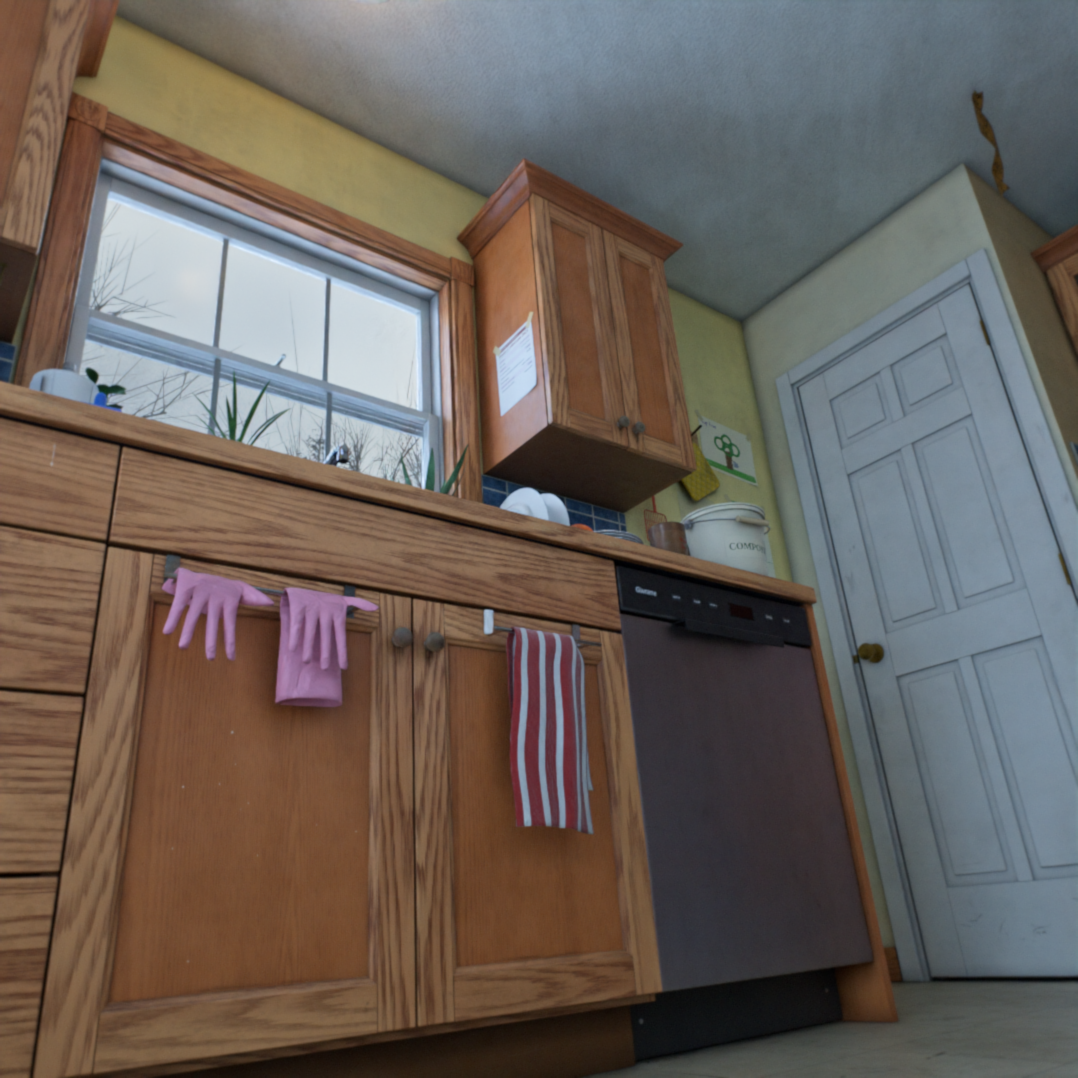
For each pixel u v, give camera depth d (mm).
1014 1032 1477
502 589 1517
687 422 2529
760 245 3173
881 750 2724
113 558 1141
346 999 1114
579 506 2585
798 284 3366
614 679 1598
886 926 2602
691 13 2337
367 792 1243
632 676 1638
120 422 1199
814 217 3063
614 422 2327
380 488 1421
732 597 1898
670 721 1654
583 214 2599
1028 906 2302
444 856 1267
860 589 2893
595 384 2353
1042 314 2787
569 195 2557
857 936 1747
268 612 1246
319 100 2500
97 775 1038
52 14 1734
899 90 2606
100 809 1027
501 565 1536
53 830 991
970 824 2465
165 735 1109
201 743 1132
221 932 1064
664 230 3070
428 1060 1232
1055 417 2487
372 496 1407
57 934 958
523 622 1518
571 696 1434
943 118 2711
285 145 2420
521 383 2334
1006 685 2457
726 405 3285
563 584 1609
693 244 3144
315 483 1353
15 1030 907
